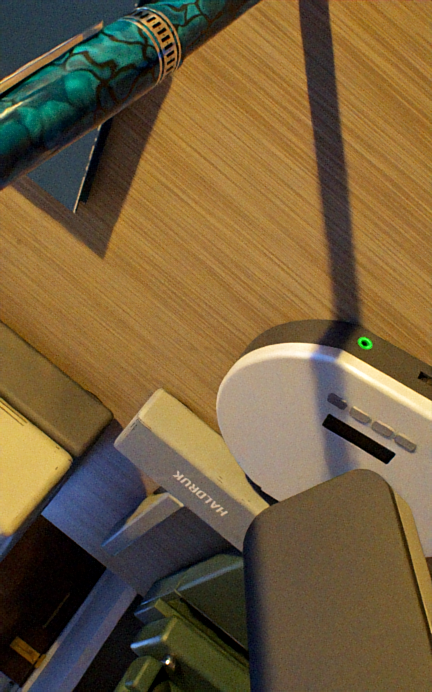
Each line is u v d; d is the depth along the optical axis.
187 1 0.147
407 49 0.199
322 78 0.219
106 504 0.577
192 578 0.516
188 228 0.299
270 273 0.291
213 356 0.353
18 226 0.367
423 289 0.254
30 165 0.117
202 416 0.399
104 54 0.127
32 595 2.509
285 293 0.294
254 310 0.312
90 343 0.410
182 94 0.252
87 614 2.413
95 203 0.321
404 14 0.193
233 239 0.289
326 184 0.246
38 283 0.396
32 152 0.115
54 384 0.434
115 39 0.130
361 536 0.078
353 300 0.276
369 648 0.069
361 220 0.248
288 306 0.298
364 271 0.263
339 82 0.217
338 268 0.269
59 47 0.124
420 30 0.194
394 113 0.214
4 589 2.475
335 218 0.253
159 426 0.379
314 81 0.221
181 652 0.528
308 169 0.245
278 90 0.230
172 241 0.310
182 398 0.397
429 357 0.275
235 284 0.307
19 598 2.483
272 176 0.256
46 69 0.121
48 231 0.356
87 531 0.652
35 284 0.398
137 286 0.347
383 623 0.070
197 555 0.546
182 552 0.559
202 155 0.267
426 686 0.064
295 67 0.222
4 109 0.112
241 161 0.259
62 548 2.629
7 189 0.350
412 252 0.246
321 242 0.265
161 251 0.319
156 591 0.595
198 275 0.316
